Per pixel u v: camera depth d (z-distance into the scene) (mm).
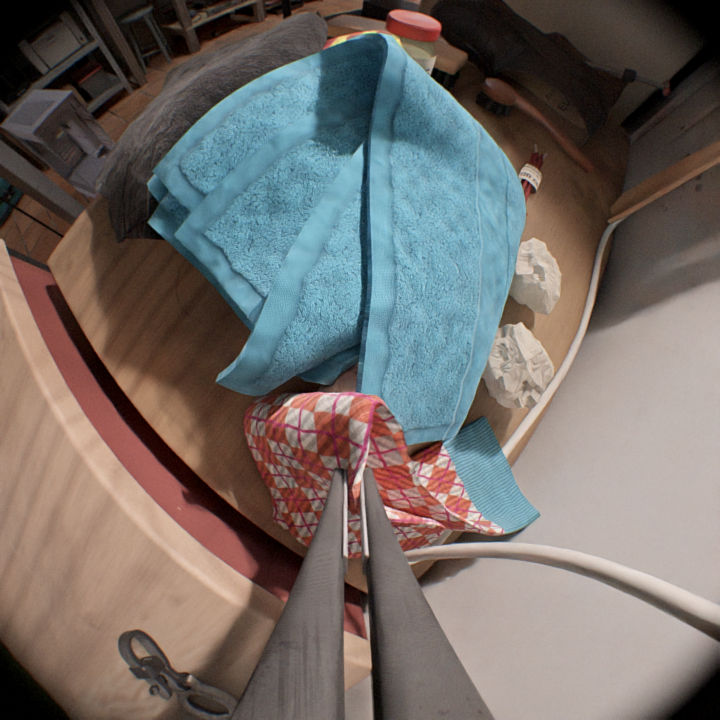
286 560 177
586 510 109
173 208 100
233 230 109
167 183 92
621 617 51
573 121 209
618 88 181
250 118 87
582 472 131
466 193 122
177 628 91
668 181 107
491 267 131
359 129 108
